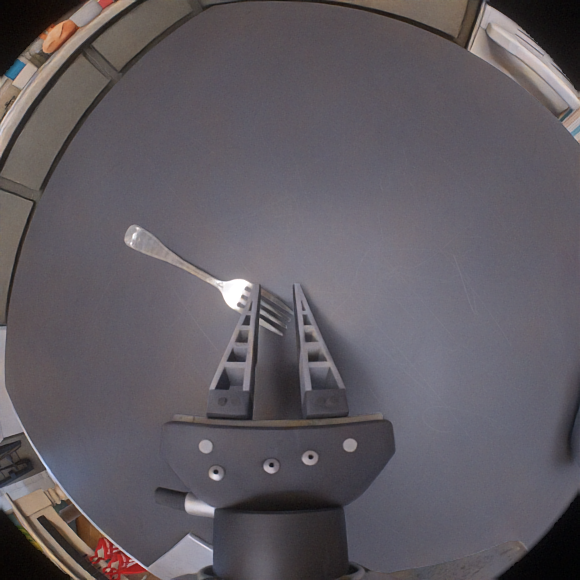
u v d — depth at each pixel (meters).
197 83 0.227
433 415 0.161
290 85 0.203
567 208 0.136
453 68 0.169
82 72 0.278
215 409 0.097
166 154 0.222
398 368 0.170
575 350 0.127
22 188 0.335
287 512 0.056
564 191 0.136
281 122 0.200
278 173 0.197
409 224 0.175
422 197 0.174
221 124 0.212
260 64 0.213
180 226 0.210
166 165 0.220
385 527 0.155
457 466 0.150
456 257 0.166
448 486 0.149
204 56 0.233
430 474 0.155
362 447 0.082
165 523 0.197
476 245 0.163
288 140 0.198
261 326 0.190
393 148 0.180
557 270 0.140
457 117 0.169
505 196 0.157
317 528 0.052
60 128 0.340
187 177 0.213
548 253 0.144
